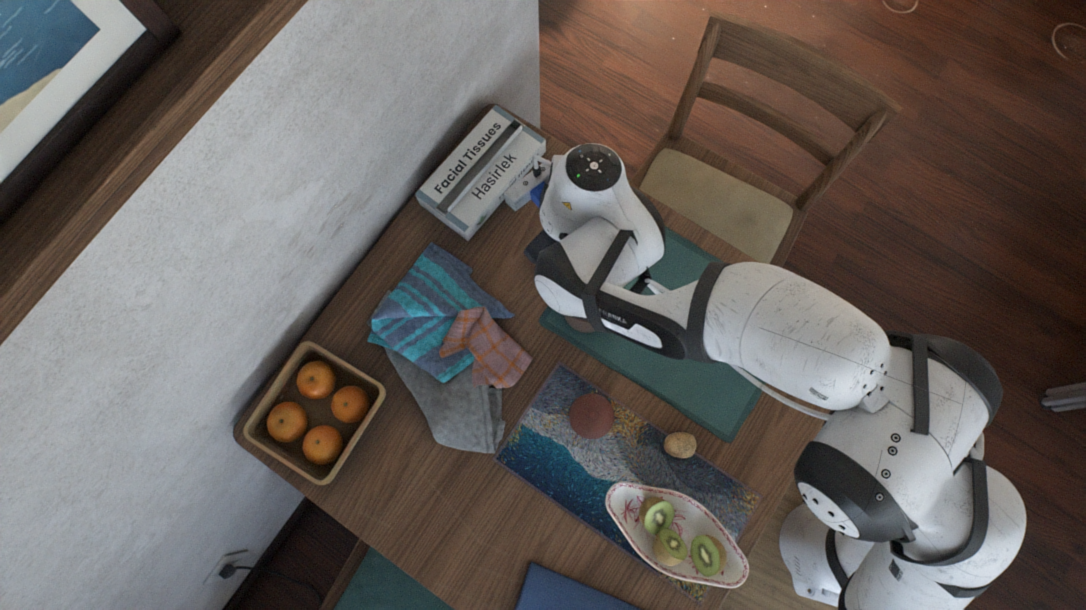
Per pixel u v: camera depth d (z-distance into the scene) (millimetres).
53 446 730
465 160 1147
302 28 706
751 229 1418
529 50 1294
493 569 1010
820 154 1339
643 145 1988
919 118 2009
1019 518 578
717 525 989
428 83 1018
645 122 2009
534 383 1087
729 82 2046
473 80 1151
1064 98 2027
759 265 674
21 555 786
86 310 661
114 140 488
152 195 653
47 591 879
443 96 1087
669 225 1160
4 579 782
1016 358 1806
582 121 2011
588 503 1034
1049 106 2020
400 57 907
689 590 999
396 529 1027
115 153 470
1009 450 1739
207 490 1147
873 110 1184
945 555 605
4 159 453
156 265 715
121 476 885
